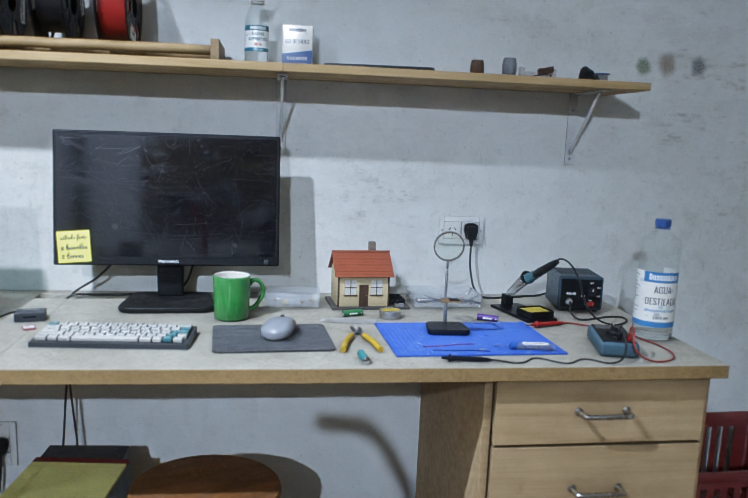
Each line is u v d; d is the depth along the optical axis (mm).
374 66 1600
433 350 1390
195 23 1728
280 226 1836
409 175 1859
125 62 1501
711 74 1924
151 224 1638
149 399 1863
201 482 1444
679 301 2021
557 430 1373
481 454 1379
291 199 1828
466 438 1478
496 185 1894
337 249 1865
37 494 1468
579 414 1359
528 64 1853
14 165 1725
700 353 1449
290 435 1931
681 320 2032
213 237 1666
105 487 1511
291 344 1391
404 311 1709
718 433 2109
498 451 1363
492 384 1359
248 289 1565
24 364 1222
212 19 1732
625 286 1991
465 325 1588
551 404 1362
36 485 1505
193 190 1650
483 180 1887
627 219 1959
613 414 1352
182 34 1728
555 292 1789
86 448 1709
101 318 1538
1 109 1700
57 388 1827
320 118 1805
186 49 1557
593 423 1381
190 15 1724
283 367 1265
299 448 1940
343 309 1698
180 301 1659
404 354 1358
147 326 1410
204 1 1723
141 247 1638
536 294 1928
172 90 1746
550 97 1875
